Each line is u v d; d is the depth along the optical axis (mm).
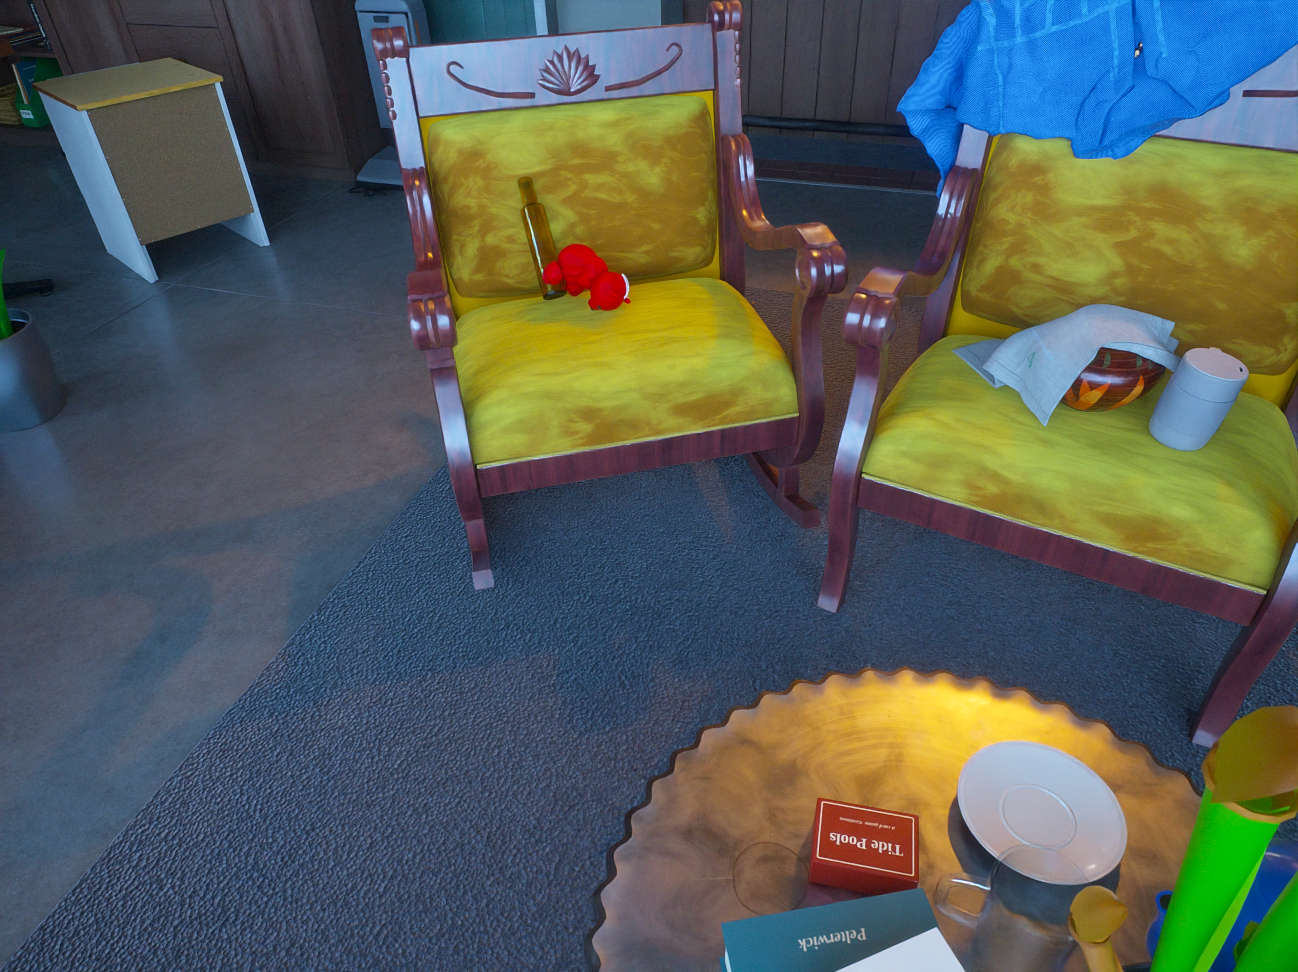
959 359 1609
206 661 1666
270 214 3484
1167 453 1350
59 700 1603
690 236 1909
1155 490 1315
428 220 1702
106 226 3070
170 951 1233
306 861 1332
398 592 1780
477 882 1299
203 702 1590
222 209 3071
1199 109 1409
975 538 1459
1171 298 1553
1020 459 1391
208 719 1560
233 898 1290
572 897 1277
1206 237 1494
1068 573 1769
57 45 3770
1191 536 1292
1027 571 1777
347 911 1270
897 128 3427
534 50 1702
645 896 793
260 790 1431
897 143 3625
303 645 1675
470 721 1526
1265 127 1422
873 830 798
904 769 888
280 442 2233
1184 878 467
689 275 1990
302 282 2979
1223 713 1411
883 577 1775
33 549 1935
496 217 1795
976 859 811
